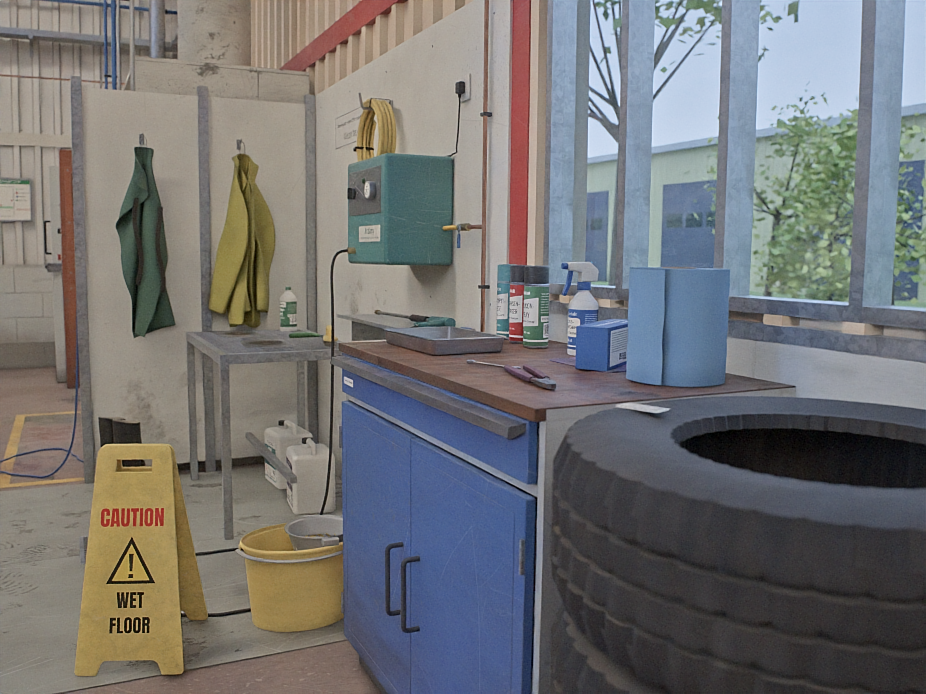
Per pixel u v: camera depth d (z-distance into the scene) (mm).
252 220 4143
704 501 793
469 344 1973
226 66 4232
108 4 7928
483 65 2641
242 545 2494
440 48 2929
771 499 775
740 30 1704
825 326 1545
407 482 1792
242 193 4150
